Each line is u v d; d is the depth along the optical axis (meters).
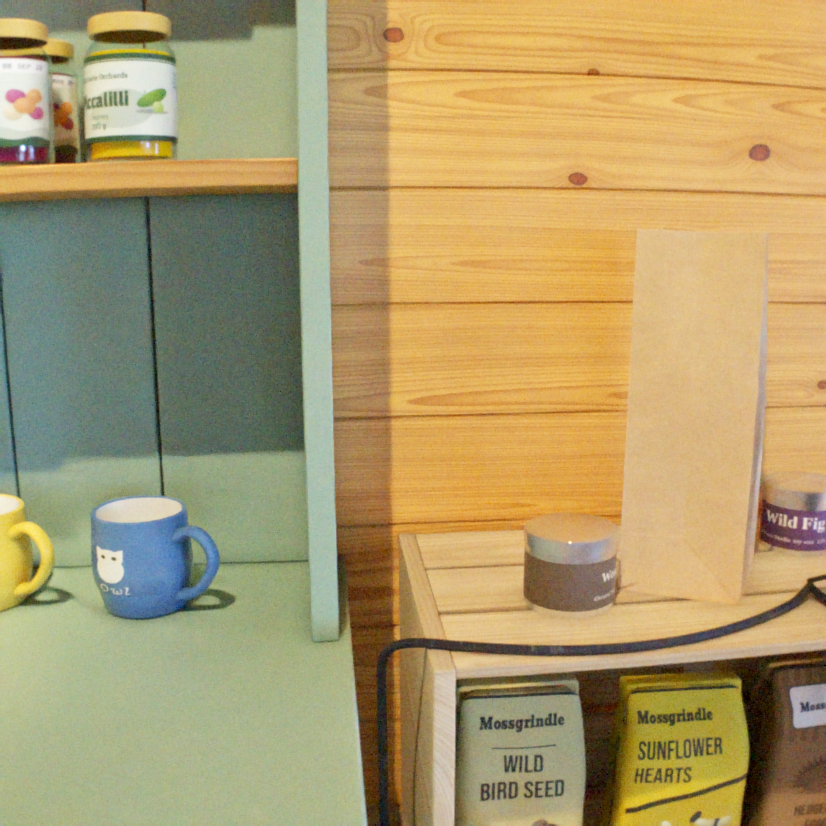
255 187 0.707
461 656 0.674
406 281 0.899
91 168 0.663
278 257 0.865
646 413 0.757
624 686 0.832
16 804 0.517
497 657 0.672
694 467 0.752
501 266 0.906
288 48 0.826
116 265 0.850
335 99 0.857
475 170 0.884
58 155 0.752
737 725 0.809
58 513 0.892
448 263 0.900
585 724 1.005
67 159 0.761
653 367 0.746
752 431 0.725
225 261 0.860
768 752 0.849
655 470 0.765
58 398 0.869
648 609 0.752
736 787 0.813
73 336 0.859
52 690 0.658
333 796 0.539
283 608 0.814
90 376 0.869
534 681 0.840
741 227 0.922
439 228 0.892
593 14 0.864
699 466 0.750
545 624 0.727
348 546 0.948
